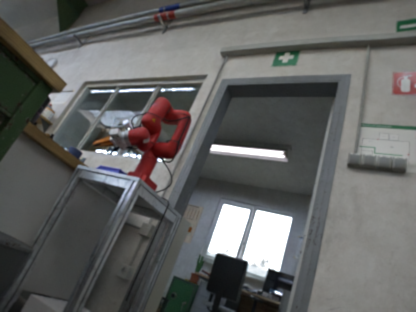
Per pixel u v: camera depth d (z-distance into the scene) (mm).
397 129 1503
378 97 1658
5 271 783
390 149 1461
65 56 4033
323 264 1299
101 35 3905
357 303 1162
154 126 1324
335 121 1680
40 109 1227
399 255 1194
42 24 5655
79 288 903
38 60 580
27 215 1237
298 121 3079
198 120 2166
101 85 3178
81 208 1487
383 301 1130
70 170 1406
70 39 4026
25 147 1199
